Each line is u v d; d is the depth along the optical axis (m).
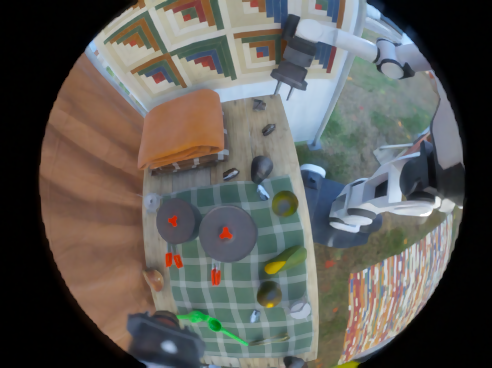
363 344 0.767
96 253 0.349
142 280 0.548
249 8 0.317
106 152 0.469
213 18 0.339
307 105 0.965
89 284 0.243
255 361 0.388
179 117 0.525
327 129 1.450
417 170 0.278
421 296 0.755
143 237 0.578
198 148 0.509
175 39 0.386
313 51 0.353
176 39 0.387
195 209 0.550
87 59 0.231
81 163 0.331
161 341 0.089
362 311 0.945
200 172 0.629
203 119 0.507
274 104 0.686
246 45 0.472
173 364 0.054
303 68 0.416
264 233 0.546
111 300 0.321
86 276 0.246
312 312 0.447
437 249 0.909
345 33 0.278
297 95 0.871
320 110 1.012
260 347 0.415
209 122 0.512
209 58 0.507
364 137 1.392
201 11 0.300
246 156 0.628
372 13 2.428
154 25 0.292
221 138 0.520
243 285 0.502
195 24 0.348
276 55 0.532
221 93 0.802
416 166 0.284
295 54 0.366
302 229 0.536
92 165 0.390
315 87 0.811
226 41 0.446
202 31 0.383
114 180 0.498
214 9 0.304
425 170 0.238
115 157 0.521
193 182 0.621
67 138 0.266
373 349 0.070
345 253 1.139
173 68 0.508
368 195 0.560
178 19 0.308
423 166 0.249
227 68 0.568
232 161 0.628
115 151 0.513
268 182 0.592
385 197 0.411
